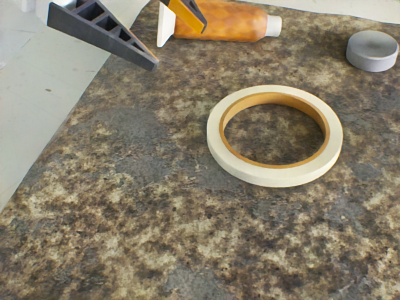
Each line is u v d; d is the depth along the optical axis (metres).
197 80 0.471
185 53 0.498
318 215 0.370
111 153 0.415
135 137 0.426
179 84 0.468
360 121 0.431
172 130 0.430
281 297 0.329
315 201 0.378
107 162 0.409
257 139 0.421
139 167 0.405
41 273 0.346
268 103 0.448
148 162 0.408
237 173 0.390
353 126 0.427
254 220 0.369
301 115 0.438
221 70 0.480
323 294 0.330
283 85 0.463
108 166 0.406
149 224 0.369
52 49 0.585
